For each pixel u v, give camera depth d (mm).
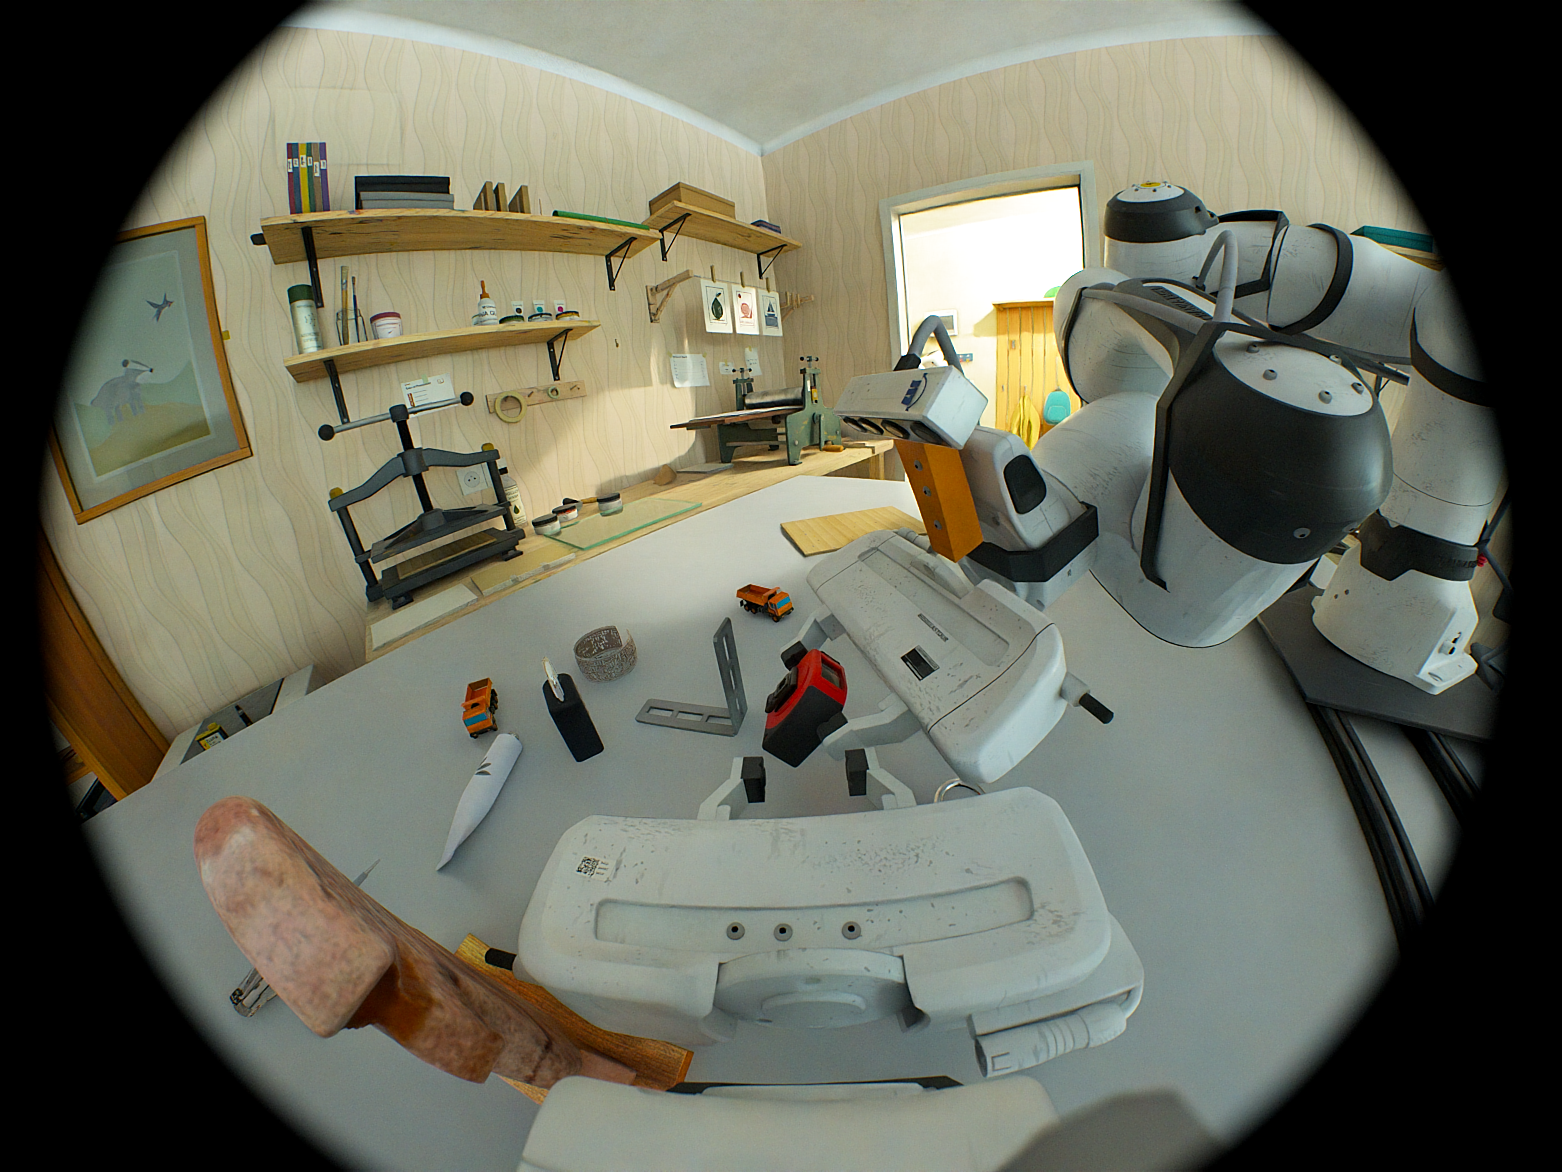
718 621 489
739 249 1696
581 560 796
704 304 1357
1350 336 160
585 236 1017
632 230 1068
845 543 664
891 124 1222
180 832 155
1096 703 134
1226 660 281
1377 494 63
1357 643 193
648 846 130
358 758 288
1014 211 2251
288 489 664
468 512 838
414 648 491
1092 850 178
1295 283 177
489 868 206
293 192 389
